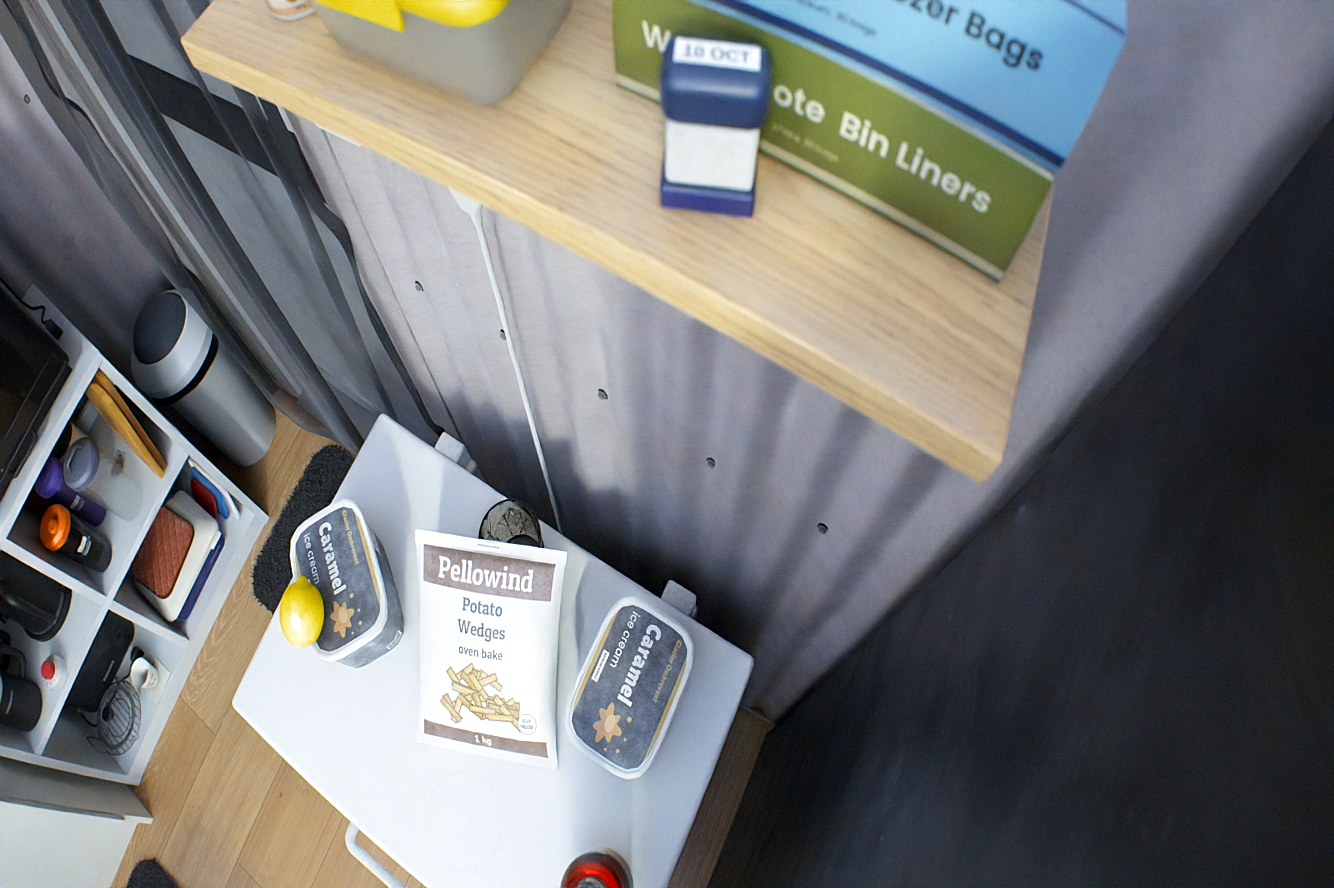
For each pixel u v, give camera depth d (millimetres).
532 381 915
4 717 1157
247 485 1940
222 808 1619
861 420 611
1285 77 220
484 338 899
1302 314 190
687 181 300
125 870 1536
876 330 292
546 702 881
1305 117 222
